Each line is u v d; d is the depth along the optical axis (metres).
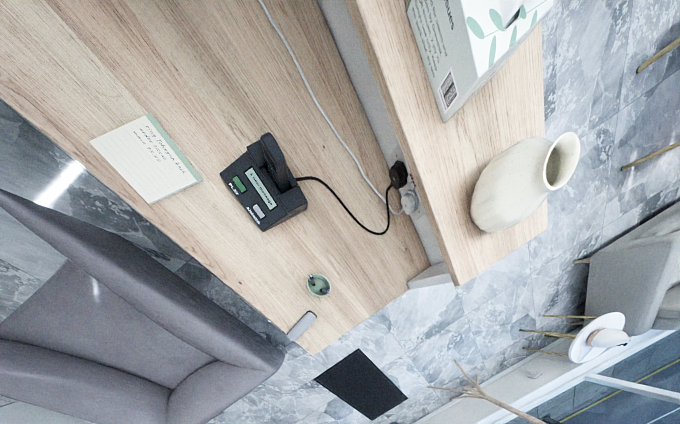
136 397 0.843
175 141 0.445
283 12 0.390
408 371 1.835
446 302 1.517
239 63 0.410
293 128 0.476
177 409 0.881
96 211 0.845
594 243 1.541
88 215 0.846
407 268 0.730
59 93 0.381
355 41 0.397
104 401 0.778
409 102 0.320
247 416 1.673
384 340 1.576
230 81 0.419
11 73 0.360
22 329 0.730
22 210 0.456
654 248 1.190
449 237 0.452
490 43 0.259
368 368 1.691
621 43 0.945
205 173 0.483
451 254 0.475
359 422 2.083
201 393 0.858
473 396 1.831
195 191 0.495
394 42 0.283
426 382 1.983
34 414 0.953
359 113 0.488
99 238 0.589
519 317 1.790
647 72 1.030
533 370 1.994
